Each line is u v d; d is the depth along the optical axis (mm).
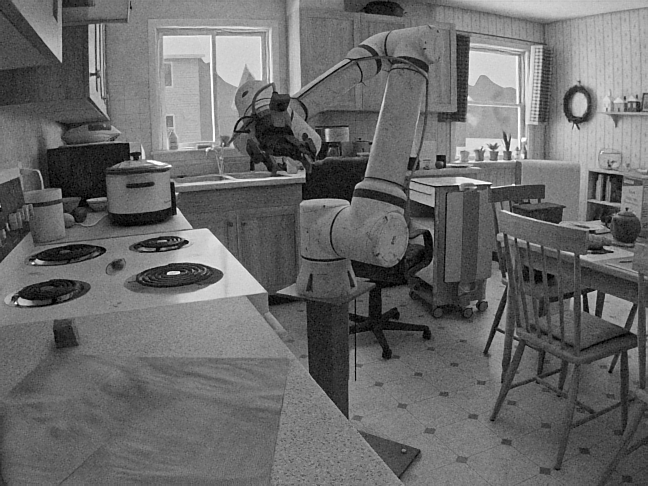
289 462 474
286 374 658
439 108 4039
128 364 683
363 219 1397
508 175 4861
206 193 3179
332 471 459
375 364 2635
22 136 1778
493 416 2038
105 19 1427
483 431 1973
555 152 4854
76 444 485
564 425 1668
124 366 677
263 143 984
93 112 2280
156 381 635
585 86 4355
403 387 2381
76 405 566
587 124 4410
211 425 537
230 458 478
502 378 2351
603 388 2213
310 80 3587
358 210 1411
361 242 1387
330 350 1622
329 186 2551
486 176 4754
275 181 3304
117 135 2522
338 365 1660
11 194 1283
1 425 491
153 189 1754
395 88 1434
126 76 3372
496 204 4868
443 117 4367
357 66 1469
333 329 1608
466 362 2608
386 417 2126
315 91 1376
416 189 3349
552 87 4755
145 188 1735
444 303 3241
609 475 1453
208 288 1050
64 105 1672
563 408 2084
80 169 2184
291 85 3740
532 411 2088
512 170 4870
